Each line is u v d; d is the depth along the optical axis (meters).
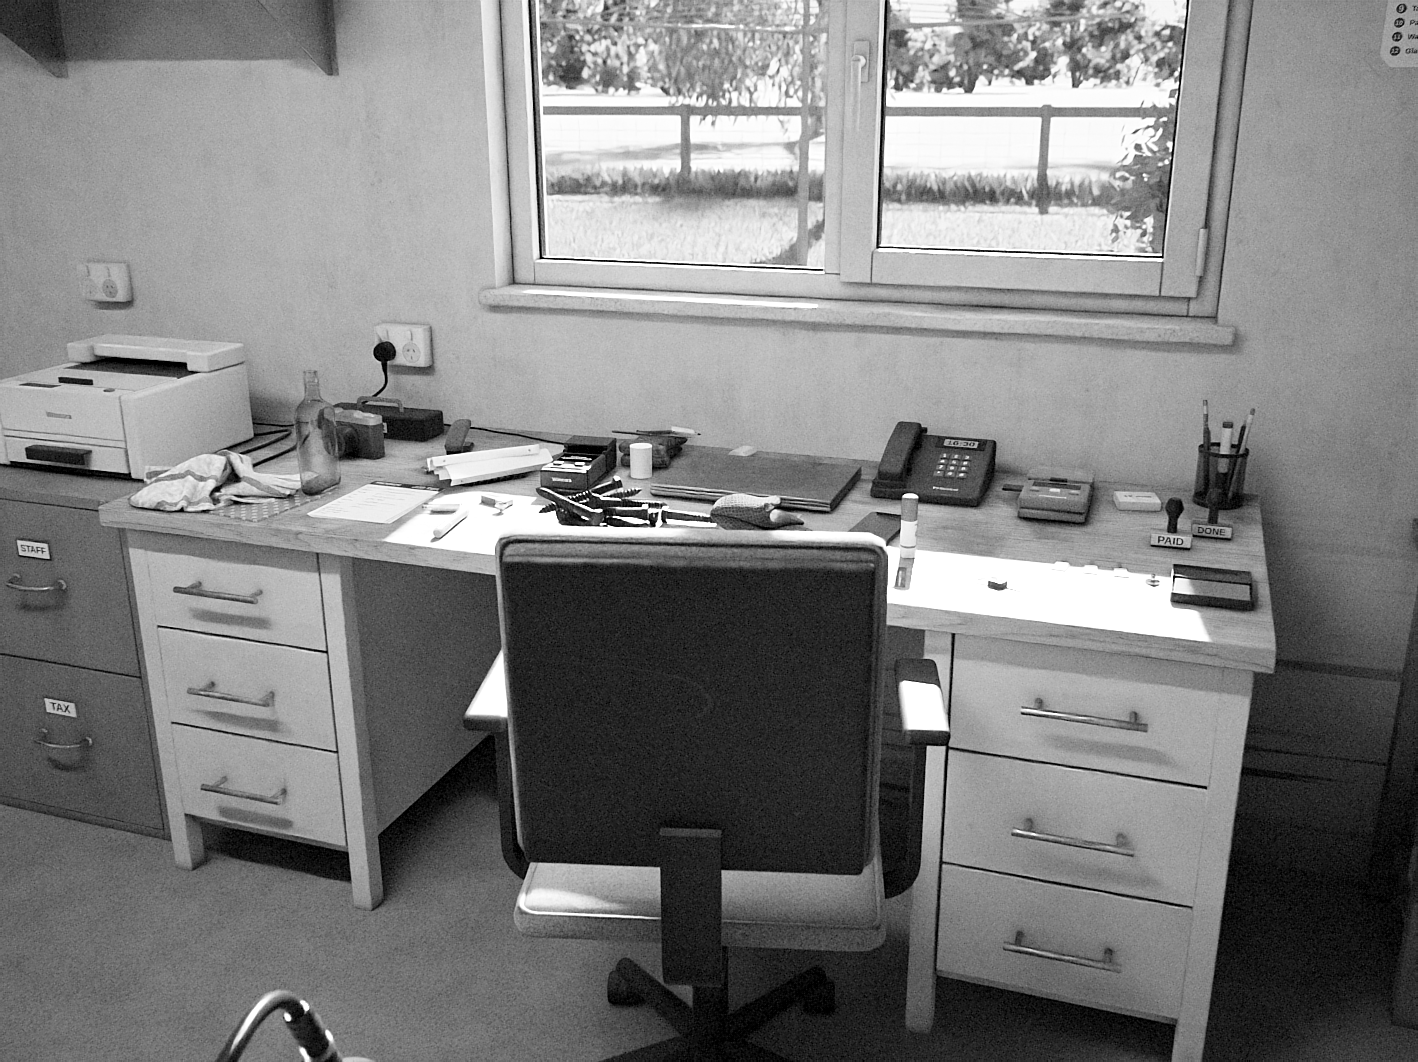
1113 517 2.246
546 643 1.467
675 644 1.455
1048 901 1.982
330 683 2.324
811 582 1.413
